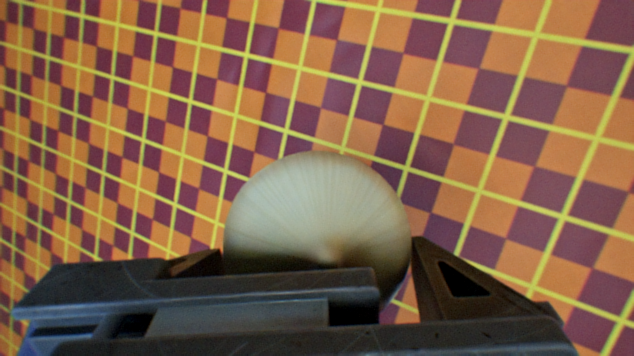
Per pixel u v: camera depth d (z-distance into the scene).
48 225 0.508
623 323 0.258
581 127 0.251
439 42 0.279
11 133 0.512
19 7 0.467
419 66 0.287
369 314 0.087
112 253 0.463
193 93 0.378
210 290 0.086
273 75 0.339
